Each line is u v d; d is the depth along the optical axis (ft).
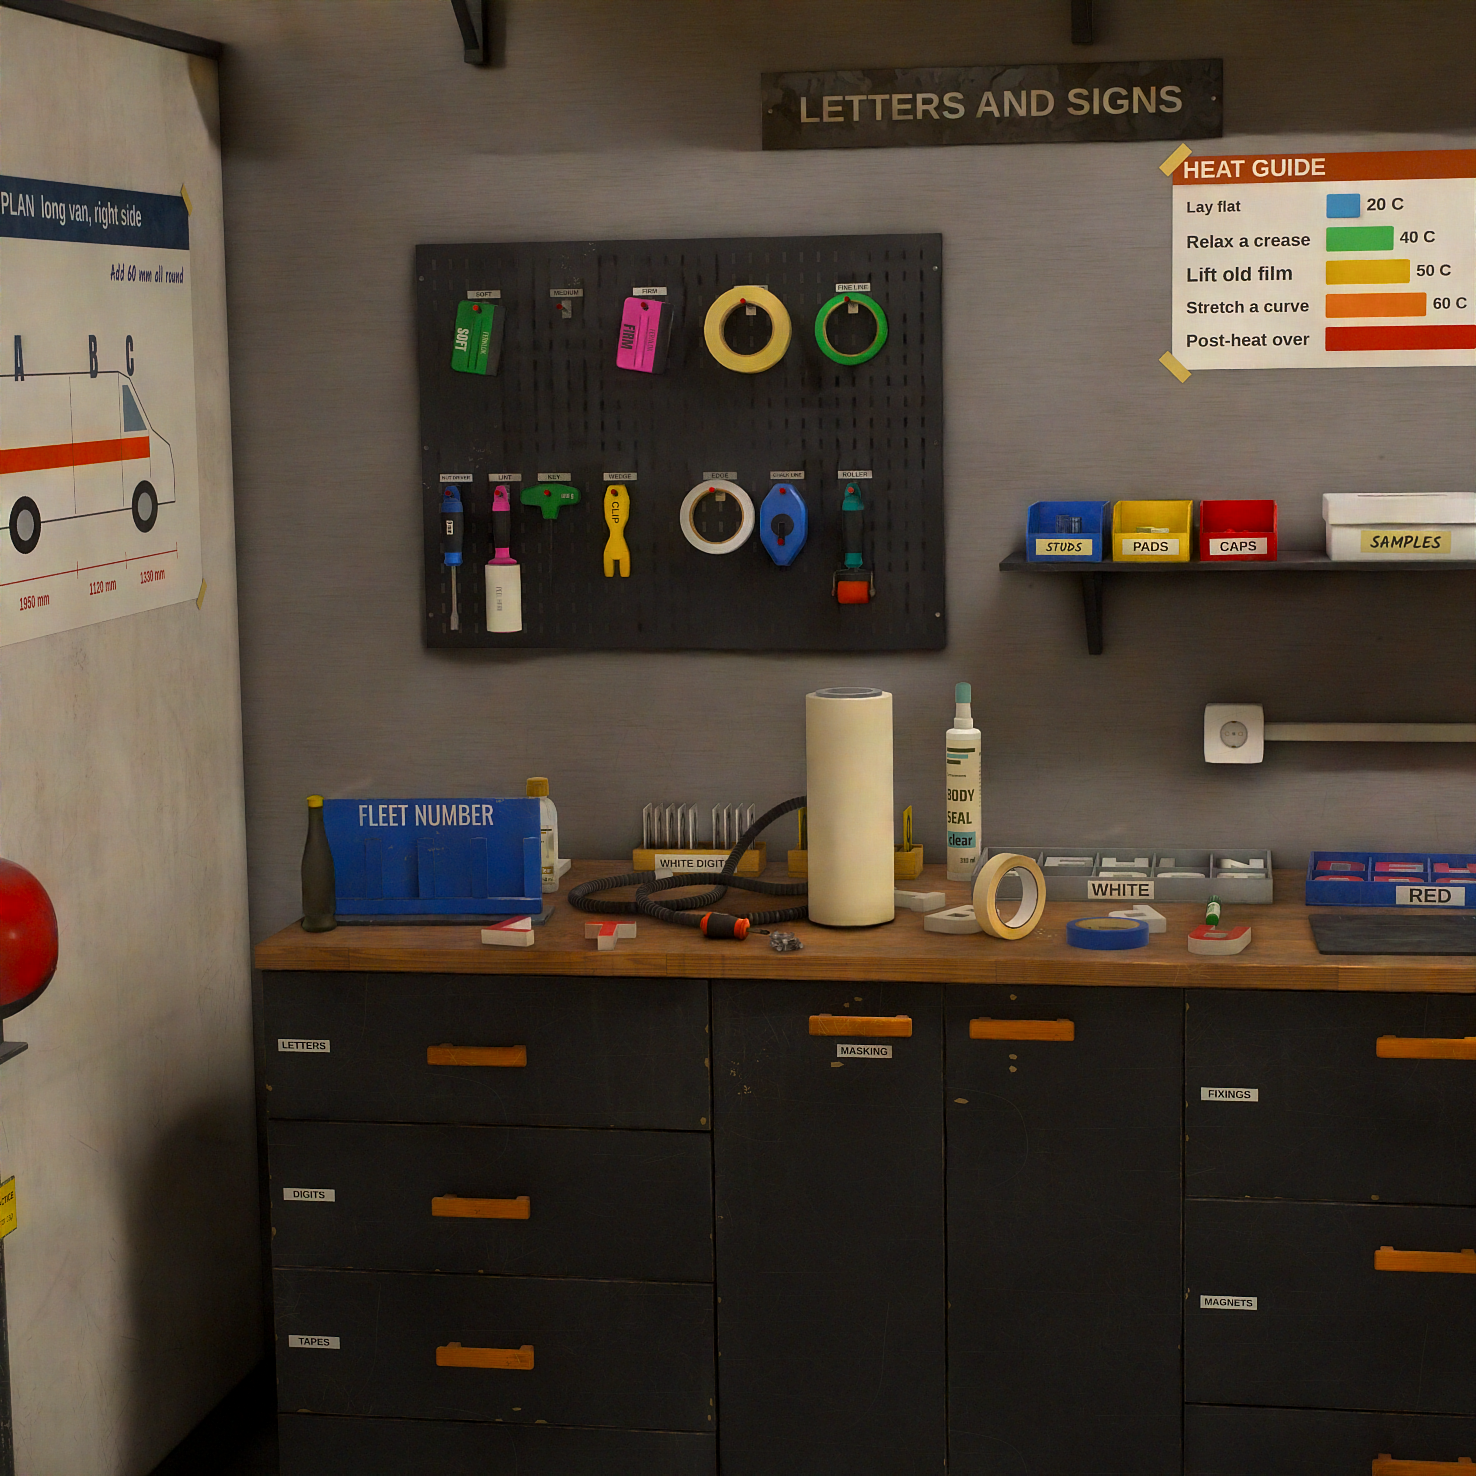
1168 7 14.461
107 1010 13.914
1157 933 13.300
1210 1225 12.863
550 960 13.138
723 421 15.018
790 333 14.818
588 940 13.349
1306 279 14.508
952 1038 12.950
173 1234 14.761
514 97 15.044
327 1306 13.585
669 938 13.365
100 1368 13.859
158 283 14.473
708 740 15.287
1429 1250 12.720
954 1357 13.125
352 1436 13.643
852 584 14.881
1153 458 14.739
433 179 15.164
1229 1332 12.907
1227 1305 12.893
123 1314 14.130
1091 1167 12.918
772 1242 13.198
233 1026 15.586
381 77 15.143
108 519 13.877
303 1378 13.648
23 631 12.951
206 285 15.127
